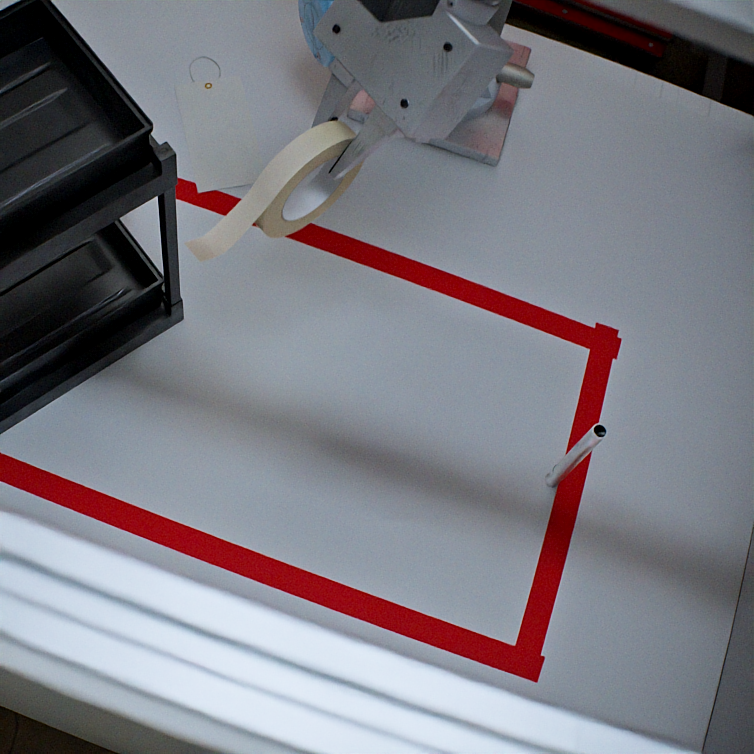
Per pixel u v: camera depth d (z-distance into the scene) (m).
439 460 1.042
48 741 1.711
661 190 1.165
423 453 1.044
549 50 1.235
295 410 1.057
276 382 1.067
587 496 1.032
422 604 0.991
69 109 0.861
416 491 1.030
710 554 1.013
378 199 1.146
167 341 1.080
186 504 1.020
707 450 1.053
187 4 1.238
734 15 0.309
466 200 1.149
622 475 1.041
